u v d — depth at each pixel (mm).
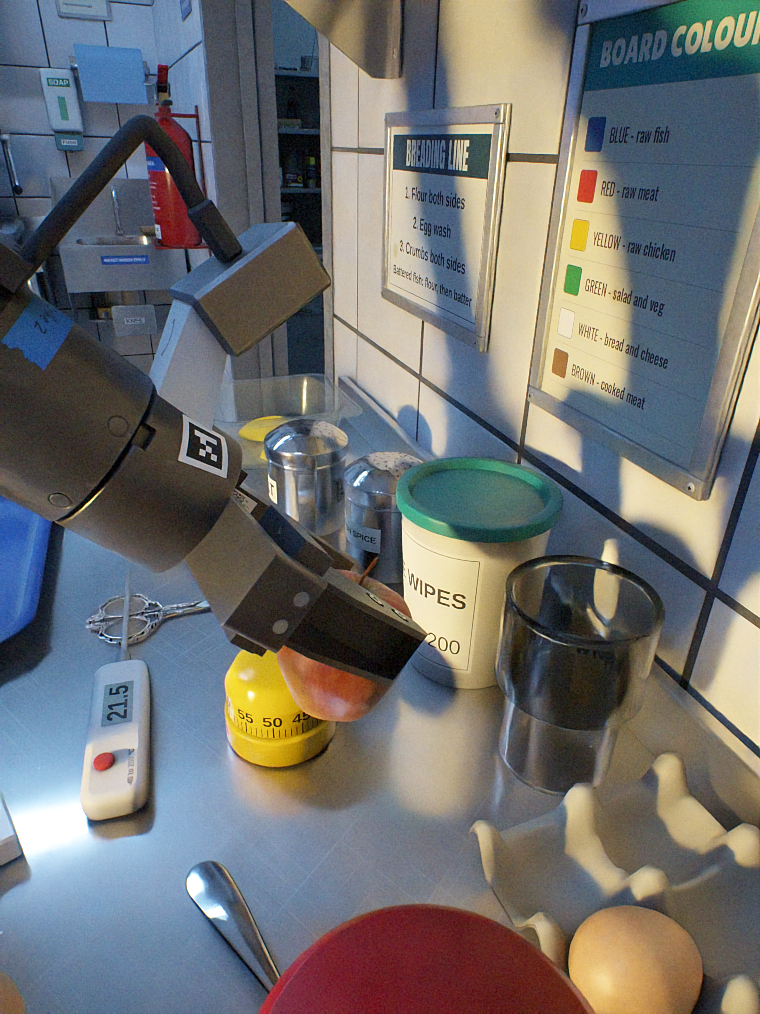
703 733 372
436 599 431
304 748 398
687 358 359
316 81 5536
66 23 2402
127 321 2560
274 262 216
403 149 649
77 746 413
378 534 548
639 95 365
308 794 385
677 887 319
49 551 606
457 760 408
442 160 580
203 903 325
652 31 352
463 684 460
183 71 1965
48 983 299
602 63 388
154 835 361
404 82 638
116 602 536
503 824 371
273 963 300
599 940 270
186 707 442
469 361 598
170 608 530
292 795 384
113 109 2552
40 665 475
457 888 339
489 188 510
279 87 5479
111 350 220
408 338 716
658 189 362
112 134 2584
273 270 217
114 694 428
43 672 469
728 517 357
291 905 330
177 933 318
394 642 274
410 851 356
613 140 388
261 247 214
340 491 632
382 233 720
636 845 357
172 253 2520
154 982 300
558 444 489
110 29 2449
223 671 473
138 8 2450
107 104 2540
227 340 218
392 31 634
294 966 106
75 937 316
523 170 481
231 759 406
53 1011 290
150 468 214
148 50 2510
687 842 354
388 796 385
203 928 320
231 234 216
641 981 258
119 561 593
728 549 361
